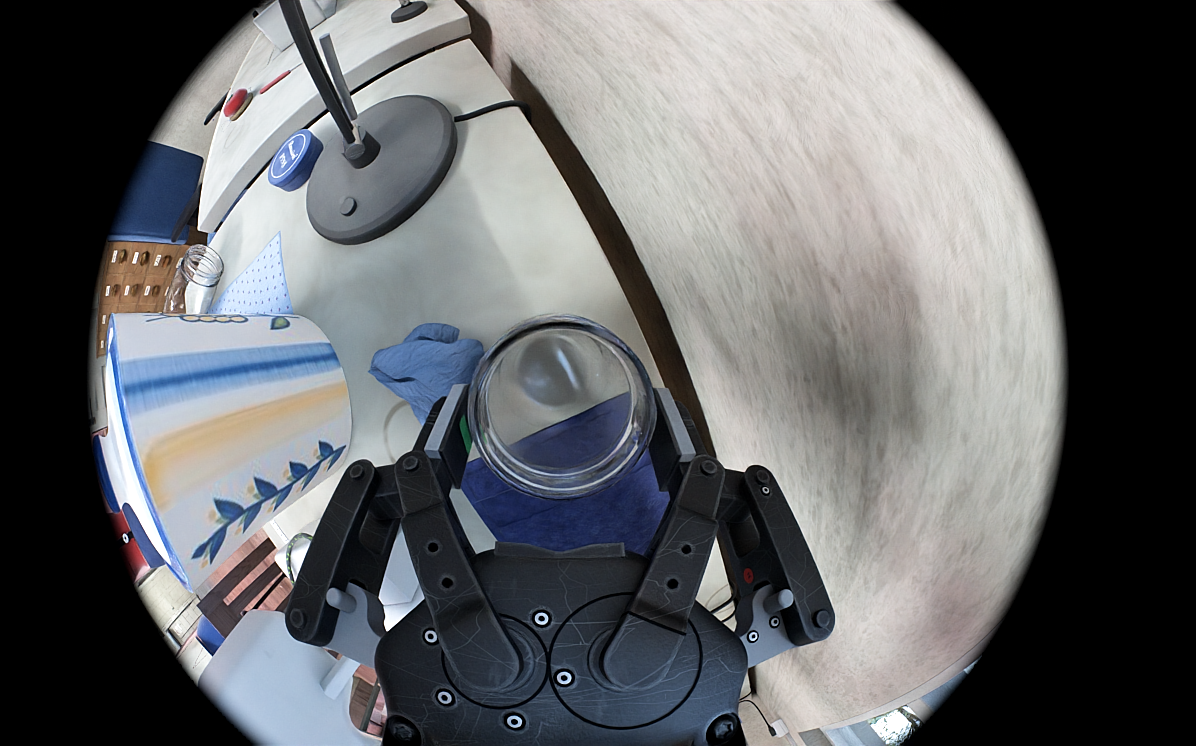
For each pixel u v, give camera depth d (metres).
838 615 0.120
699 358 0.257
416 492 0.064
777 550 0.052
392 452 0.215
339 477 0.210
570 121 0.218
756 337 0.161
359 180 0.157
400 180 0.165
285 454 0.117
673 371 0.341
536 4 0.099
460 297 0.206
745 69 0.056
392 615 0.148
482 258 0.203
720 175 0.115
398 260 0.194
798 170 0.072
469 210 0.196
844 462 0.112
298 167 0.135
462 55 0.159
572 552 0.058
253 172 0.151
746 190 0.106
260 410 0.099
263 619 0.050
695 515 0.060
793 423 0.154
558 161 0.318
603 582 0.051
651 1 0.051
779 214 0.096
